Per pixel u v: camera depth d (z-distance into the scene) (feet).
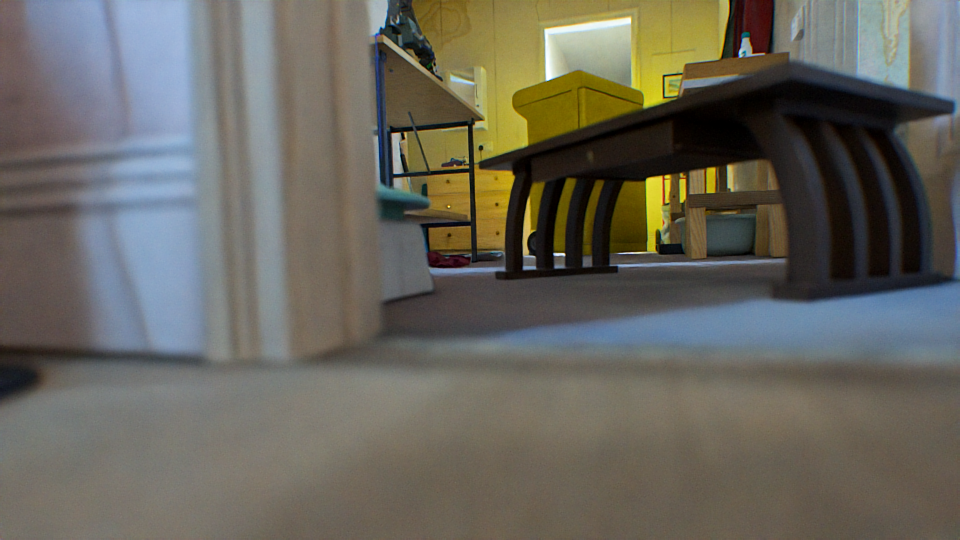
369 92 1.716
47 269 1.512
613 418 0.837
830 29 6.733
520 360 1.283
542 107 13.079
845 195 2.472
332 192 1.504
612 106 12.917
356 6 1.561
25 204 1.519
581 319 1.955
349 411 0.914
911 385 0.972
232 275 1.350
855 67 6.704
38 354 1.558
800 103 2.482
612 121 3.011
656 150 2.833
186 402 1.001
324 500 0.589
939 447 0.686
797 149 2.337
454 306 2.517
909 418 0.798
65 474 0.682
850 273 2.472
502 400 0.953
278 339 1.346
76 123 1.541
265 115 1.312
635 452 0.699
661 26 15.575
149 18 1.447
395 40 6.506
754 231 9.224
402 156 11.629
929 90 3.235
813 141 2.583
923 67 3.306
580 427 0.800
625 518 0.532
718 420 0.814
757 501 0.559
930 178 3.233
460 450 0.723
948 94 3.071
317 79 1.440
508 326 1.836
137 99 1.476
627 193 13.406
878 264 2.653
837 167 2.495
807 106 2.510
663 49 15.602
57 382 1.195
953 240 2.985
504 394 0.992
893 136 2.885
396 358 1.350
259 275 1.350
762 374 1.083
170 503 0.593
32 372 1.200
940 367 1.097
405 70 6.934
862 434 0.739
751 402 0.899
